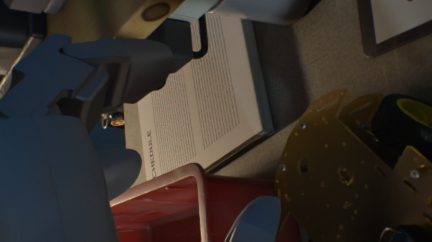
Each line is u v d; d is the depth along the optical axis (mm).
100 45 225
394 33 482
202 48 380
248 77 633
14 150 157
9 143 158
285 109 604
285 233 558
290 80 601
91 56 216
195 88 730
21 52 482
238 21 657
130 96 239
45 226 144
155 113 821
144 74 237
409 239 361
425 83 458
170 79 789
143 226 839
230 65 665
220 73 682
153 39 359
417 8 464
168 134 784
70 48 216
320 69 563
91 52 218
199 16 364
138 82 236
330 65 551
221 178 536
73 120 176
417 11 464
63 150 163
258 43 653
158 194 619
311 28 578
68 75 200
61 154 162
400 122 395
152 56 239
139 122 908
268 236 207
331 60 551
